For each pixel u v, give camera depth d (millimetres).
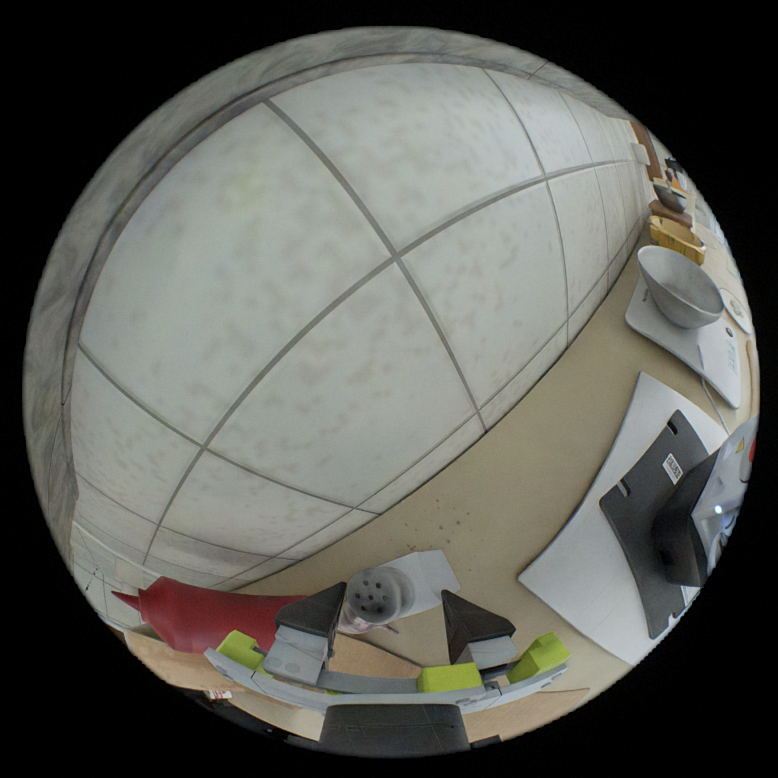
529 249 119
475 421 202
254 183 50
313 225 72
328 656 50
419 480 221
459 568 153
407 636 125
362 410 137
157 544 118
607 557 81
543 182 88
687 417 75
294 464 138
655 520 61
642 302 147
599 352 183
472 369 159
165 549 127
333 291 92
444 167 72
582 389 179
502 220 100
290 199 61
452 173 75
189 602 68
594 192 102
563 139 59
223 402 95
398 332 118
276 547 196
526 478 171
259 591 224
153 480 91
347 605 136
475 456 211
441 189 79
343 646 125
